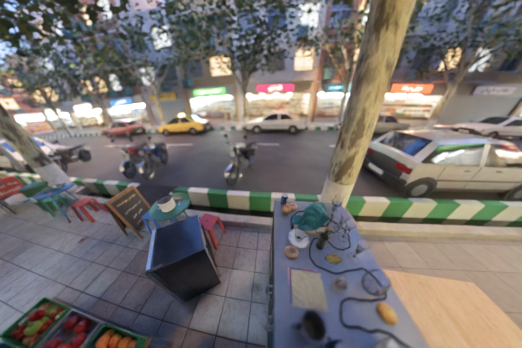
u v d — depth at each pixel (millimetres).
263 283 1441
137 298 1297
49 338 748
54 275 1450
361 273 645
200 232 1196
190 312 1211
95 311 1178
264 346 1003
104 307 1212
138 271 1547
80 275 1469
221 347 1001
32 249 1746
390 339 394
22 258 1617
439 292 1124
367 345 426
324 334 413
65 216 2198
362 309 519
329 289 598
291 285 624
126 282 1430
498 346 792
